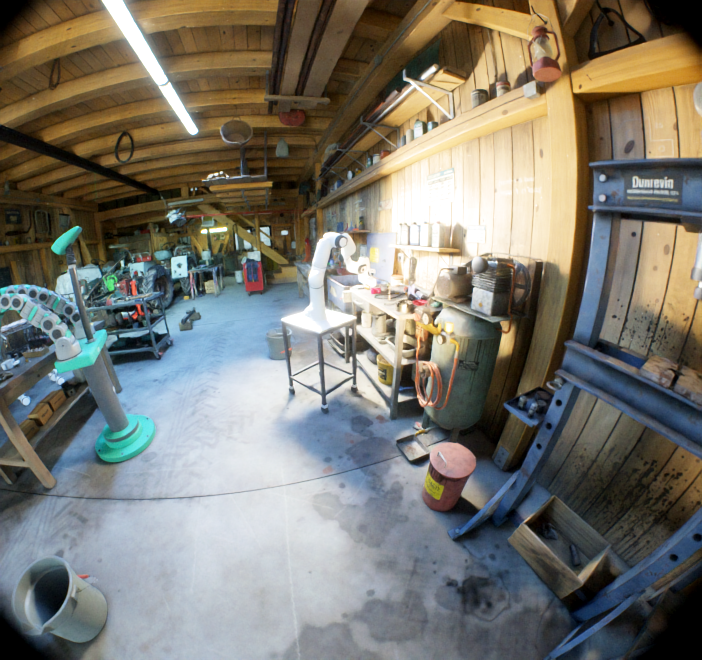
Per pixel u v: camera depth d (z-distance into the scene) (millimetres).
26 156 2024
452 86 1290
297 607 675
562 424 720
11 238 2728
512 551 805
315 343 3354
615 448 728
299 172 7013
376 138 2442
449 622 570
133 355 2956
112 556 691
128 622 437
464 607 617
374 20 1386
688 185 236
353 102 2592
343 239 1793
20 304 763
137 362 2763
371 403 2103
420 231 1987
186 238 9931
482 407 1362
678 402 312
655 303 579
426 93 1332
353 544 974
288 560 886
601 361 515
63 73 1072
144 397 2066
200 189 6999
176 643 431
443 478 1020
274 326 4030
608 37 367
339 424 1860
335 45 1417
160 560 762
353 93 2538
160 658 352
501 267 1049
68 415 1611
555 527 749
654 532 436
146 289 4686
